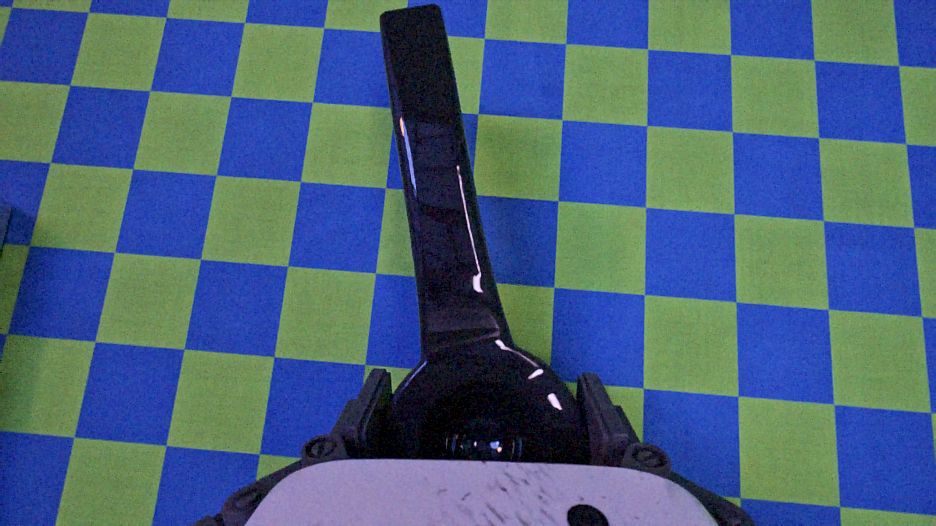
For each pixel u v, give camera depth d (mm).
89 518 189
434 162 139
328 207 211
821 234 206
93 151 217
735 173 211
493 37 225
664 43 223
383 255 206
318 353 199
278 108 220
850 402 193
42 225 211
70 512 189
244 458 192
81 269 207
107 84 223
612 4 227
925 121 215
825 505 186
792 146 213
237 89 222
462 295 142
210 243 208
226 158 216
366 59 224
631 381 196
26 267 207
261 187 213
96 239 209
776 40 223
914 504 186
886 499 186
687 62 221
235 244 208
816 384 194
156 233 210
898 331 198
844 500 186
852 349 197
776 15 225
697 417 193
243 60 224
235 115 219
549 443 142
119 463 192
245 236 209
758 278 203
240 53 225
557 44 224
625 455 121
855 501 186
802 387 194
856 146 213
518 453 157
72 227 211
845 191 209
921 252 204
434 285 141
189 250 208
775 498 187
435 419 148
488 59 223
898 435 191
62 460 193
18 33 229
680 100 218
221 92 222
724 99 218
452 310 143
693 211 208
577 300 202
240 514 107
